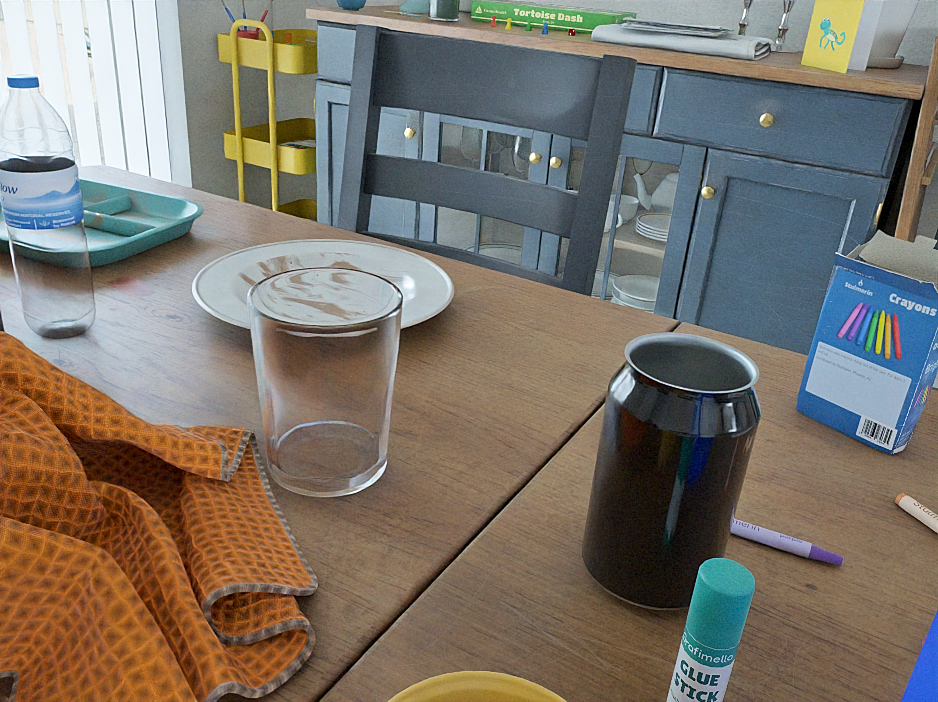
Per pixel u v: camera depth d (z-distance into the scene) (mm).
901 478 498
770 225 1806
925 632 381
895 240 520
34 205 536
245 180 2973
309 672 336
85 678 302
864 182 1673
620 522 363
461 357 605
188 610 327
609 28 1885
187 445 403
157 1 2415
